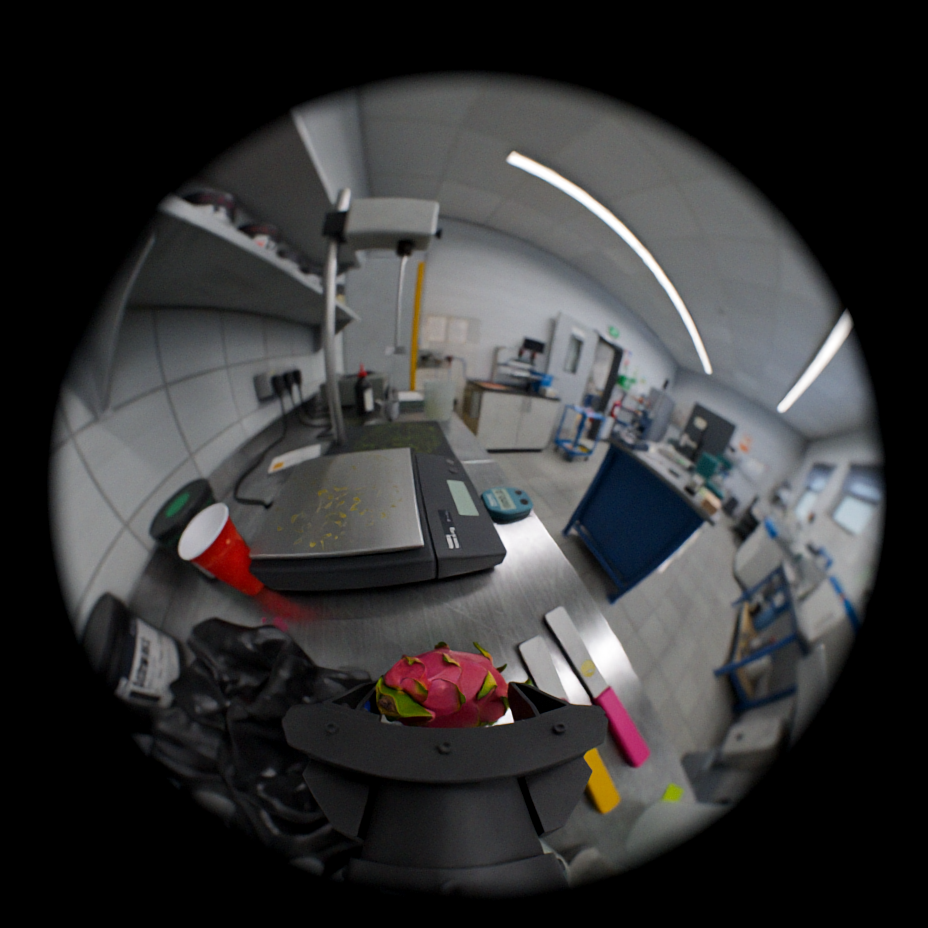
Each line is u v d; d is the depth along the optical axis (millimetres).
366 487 225
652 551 765
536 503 1760
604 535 1125
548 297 1689
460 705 64
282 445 432
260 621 112
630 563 906
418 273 864
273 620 121
